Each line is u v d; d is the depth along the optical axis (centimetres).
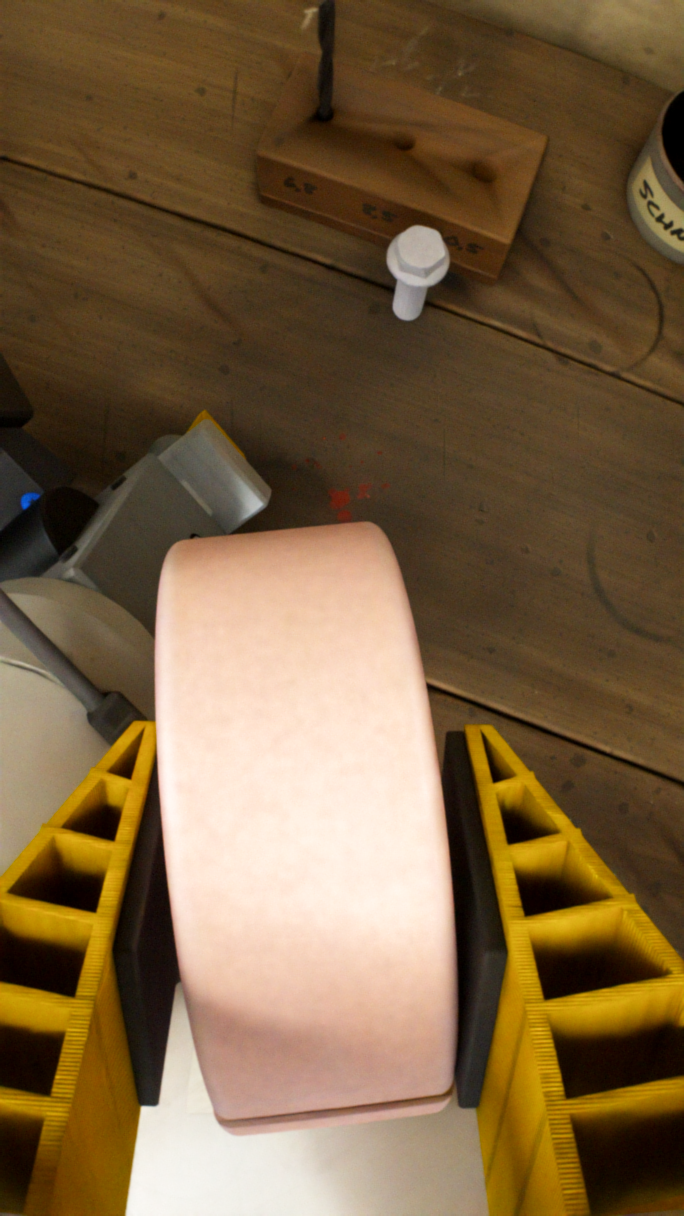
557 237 46.1
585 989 8.7
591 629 43.8
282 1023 8.6
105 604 25.4
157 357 45.0
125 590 26.8
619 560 44.2
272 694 8.8
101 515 28.9
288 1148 13.8
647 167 42.7
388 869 8.4
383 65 47.1
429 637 43.6
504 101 46.9
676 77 47.6
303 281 45.5
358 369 45.0
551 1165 6.2
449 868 8.5
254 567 10.0
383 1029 8.7
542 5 46.5
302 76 41.9
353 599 9.5
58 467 30.6
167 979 9.7
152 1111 15.8
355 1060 8.9
